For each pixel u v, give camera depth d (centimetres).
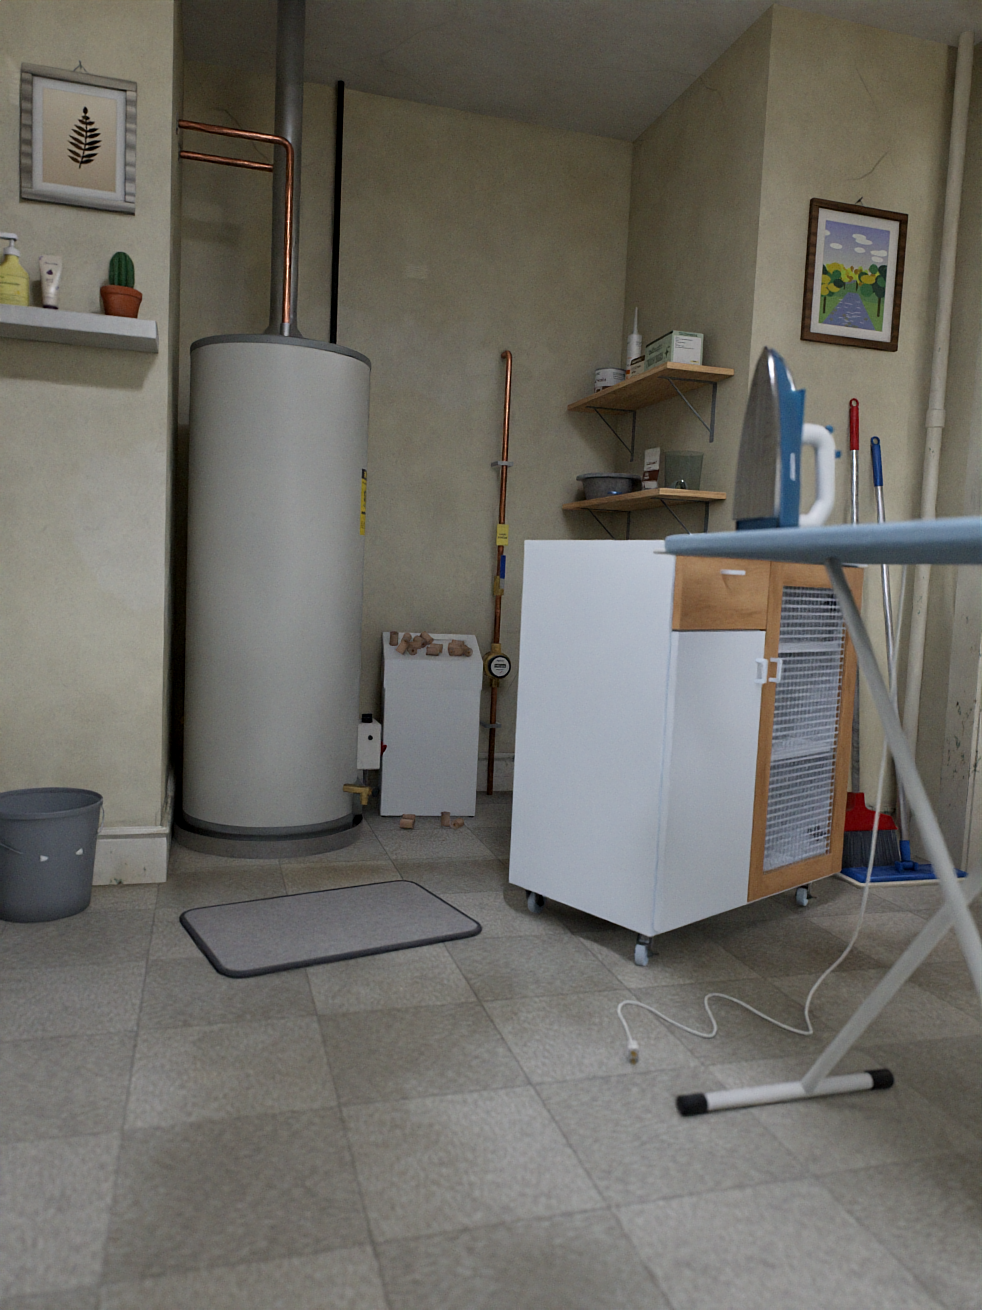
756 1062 163.7
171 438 266.8
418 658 314.5
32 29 218.5
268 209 322.7
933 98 284.6
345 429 268.2
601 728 206.3
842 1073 161.2
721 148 293.6
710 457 296.5
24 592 228.8
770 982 197.2
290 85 270.5
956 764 283.0
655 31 284.0
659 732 194.8
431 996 183.6
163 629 239.1
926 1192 130.0
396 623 347.8
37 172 220.7
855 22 275.1
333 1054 160.0
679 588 191.0
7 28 217.2
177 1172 127.2
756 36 275.8
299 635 264.5
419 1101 146.9
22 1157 129.0
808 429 148.7
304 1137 136.3
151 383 232.4
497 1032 170.3
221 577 262.4
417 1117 142.6
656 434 332.5
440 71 312.0
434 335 342.0
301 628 264.6
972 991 197.2
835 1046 144.4
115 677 236.3
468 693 316.9
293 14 269.1
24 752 232.1
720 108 294.7
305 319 329.3
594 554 206.7
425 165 335.7
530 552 221.2
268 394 256.4
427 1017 174.9
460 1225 119.3
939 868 117.3
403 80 318.7
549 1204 124.1
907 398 291.6
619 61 301.2
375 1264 111.9
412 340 340.0
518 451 354.5
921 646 291.4
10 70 218.1
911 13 269.7
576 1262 113.7
